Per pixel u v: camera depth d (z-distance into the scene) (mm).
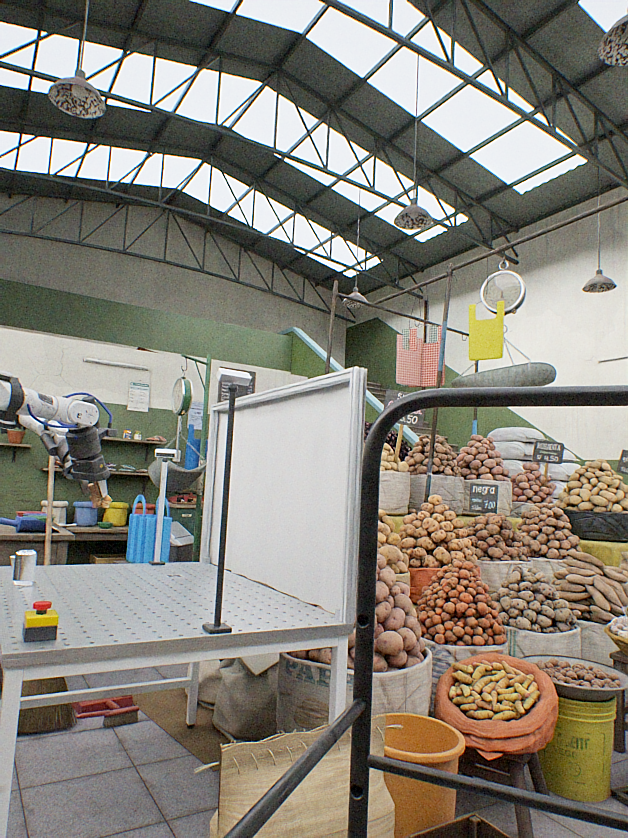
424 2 7269
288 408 2170
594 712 2152
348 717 792
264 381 6675
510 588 2982
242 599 1899
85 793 2019
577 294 11103
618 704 2587
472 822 1608
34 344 5453
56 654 1265
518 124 9703
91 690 2399
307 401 2054
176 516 5437
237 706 2437
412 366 3930
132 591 1938
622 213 10481
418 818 1629
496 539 3540
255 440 2411
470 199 11794
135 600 1801
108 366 5787
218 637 1450
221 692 2564
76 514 5326
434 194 11308
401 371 3896
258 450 2358
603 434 10358
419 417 3850
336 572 1775
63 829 1810
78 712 2679
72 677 3153
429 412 14325
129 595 1871
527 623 2807
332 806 1181
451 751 1664
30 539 2820
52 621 1335
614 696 2230
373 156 10610
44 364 5485
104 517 5492
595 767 2140
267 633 1516
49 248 13683
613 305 10447
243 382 1576
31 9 7726
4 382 1428
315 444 1963
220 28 8699
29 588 1900
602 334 10573
